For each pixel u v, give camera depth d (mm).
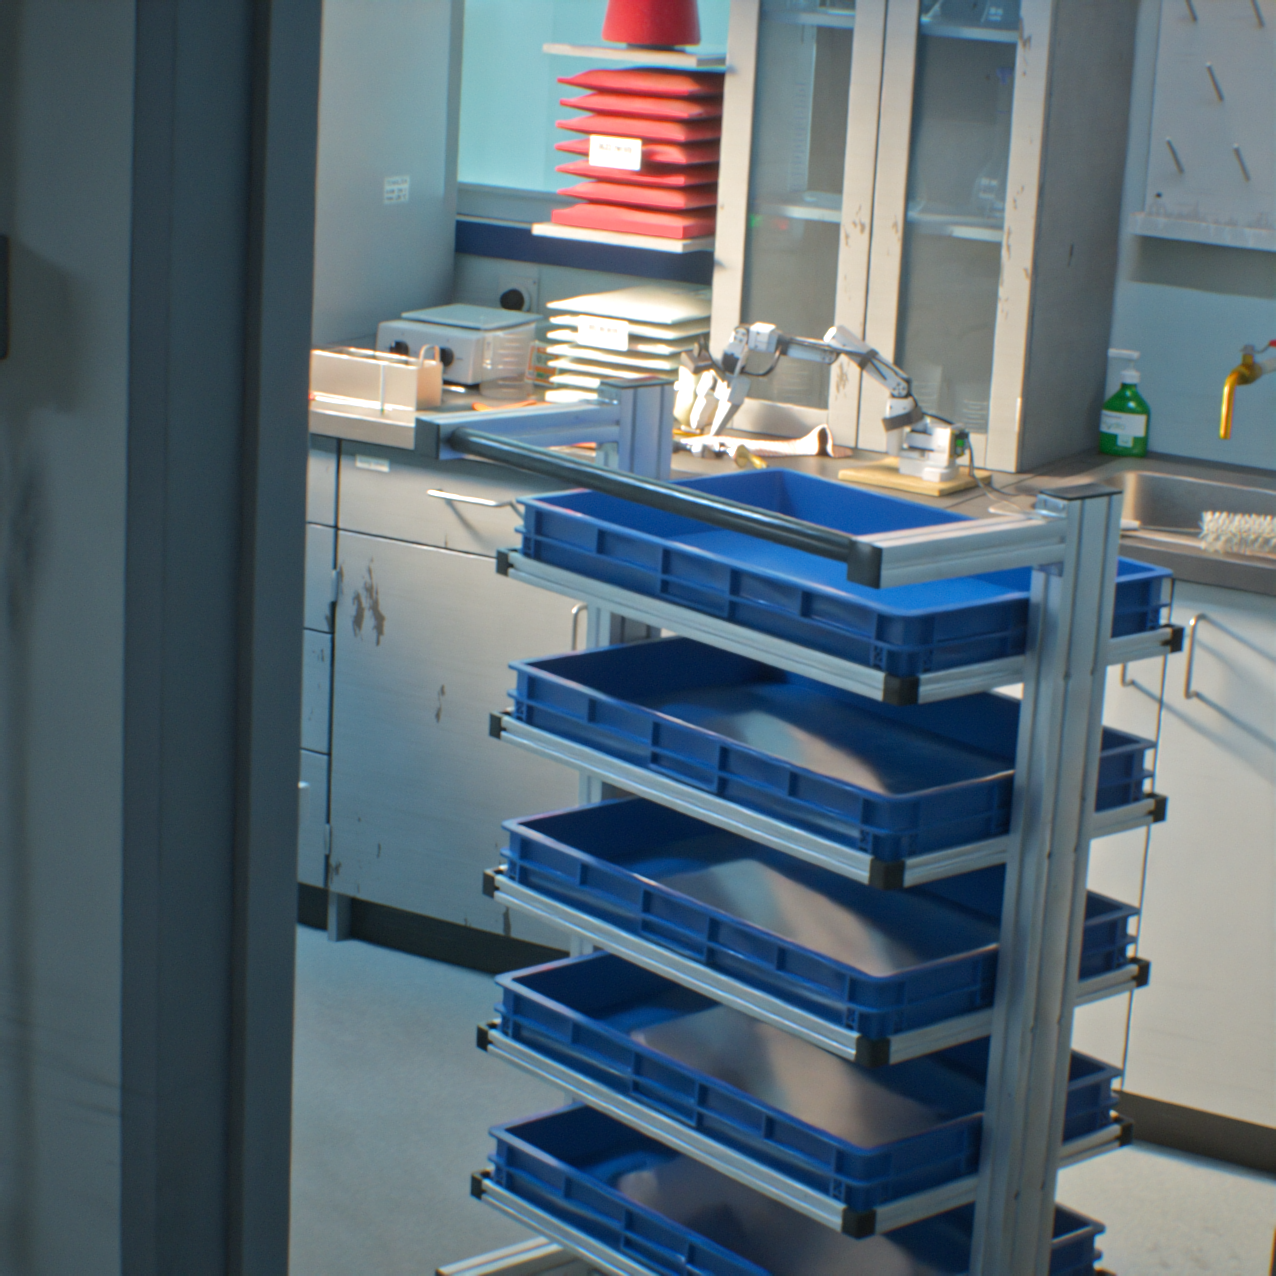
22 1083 2067
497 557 3362
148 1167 2024
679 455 4671
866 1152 3065
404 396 4917
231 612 1989
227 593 1982
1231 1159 4428
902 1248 3425
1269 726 4211
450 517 4823
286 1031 2126
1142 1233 4184
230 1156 2090
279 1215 2157
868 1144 3244
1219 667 4232
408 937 5098
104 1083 2029
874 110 4673
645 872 3498
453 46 5361
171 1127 2027
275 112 1918
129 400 1911
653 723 3216
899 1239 3448
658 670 3532
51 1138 2064
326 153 5094
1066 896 3091
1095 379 4891
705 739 3156
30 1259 2096
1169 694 4277
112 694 1961
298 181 1971
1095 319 4848
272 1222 2150
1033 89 4539
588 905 3350
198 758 1985
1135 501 4747
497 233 5467
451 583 4846
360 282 5243
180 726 1962
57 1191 2070
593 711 3298
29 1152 2077
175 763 1964
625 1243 3364
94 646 1961
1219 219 4797
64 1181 2065
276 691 2027
